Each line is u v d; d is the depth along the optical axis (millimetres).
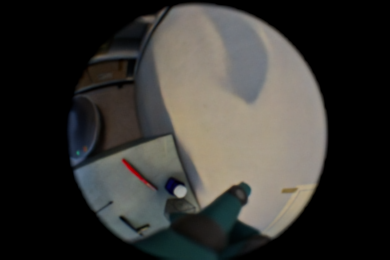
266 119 96
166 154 241
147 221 142
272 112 86
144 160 190
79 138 198
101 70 250
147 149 200
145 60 372
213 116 163
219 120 156
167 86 246
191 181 314
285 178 79
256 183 126
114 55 228
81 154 201
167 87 247
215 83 136
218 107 149
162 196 208
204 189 266
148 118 498
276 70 59
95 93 387
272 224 78
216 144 177
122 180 134
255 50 64
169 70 216
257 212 126
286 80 54
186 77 179
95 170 82
